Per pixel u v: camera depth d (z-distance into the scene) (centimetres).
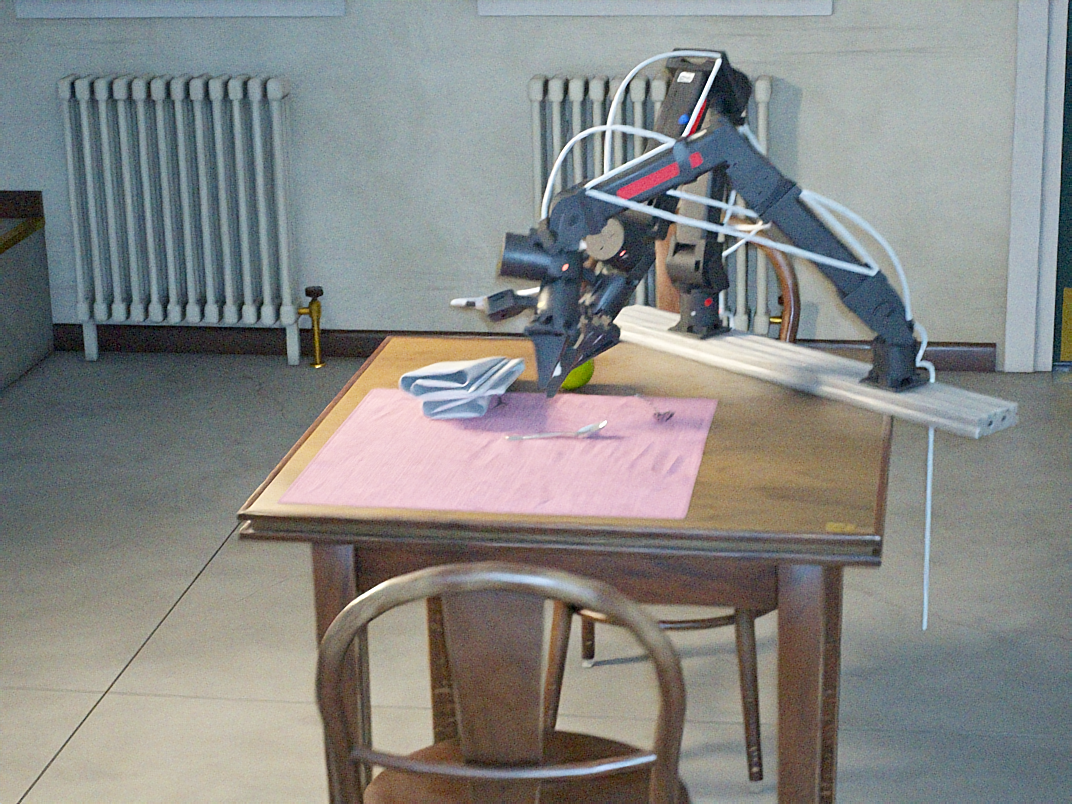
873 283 309.5
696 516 277.8
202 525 491.7
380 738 390.1
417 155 593.4
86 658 425.3
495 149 589.5
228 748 387.7
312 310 599.4
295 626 437.6
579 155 571.6
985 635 425.2
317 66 590.4
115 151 596.1
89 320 610.8
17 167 612.4
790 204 307.5
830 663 347.7
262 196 588.4
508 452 302.2
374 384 333.4
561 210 307.4
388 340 355.5
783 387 327.1
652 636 234.5
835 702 349.6
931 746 381.8
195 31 592.8
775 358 330.9
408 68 586.7
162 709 403.2
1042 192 570.2
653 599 285.6
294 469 298.1
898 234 579.3
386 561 290.6
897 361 313.8
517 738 242.9
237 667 419.8
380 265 604.3
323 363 604.6
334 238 604.0
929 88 566.7
